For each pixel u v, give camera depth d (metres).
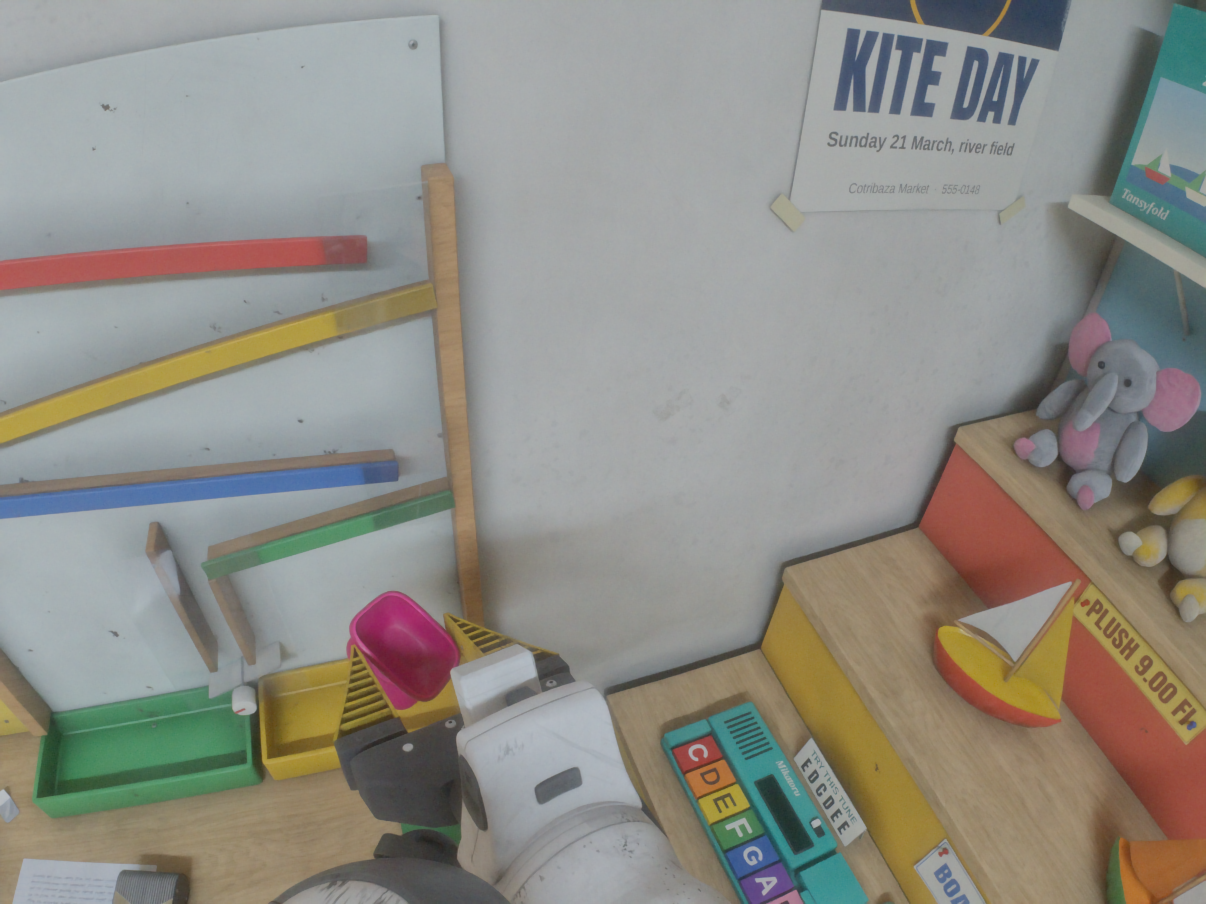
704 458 0.838
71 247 0.452
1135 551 0.717
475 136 0.523
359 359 0.598
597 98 0.533
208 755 0.759
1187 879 0.512
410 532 0.742
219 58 0.413
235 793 0.733
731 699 1.050
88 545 0.615
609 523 0.855
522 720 0.277
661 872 0.260
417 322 0.595
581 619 0.961
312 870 0.675
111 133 0.416
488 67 0.492
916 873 0.782
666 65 0.531
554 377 0.695
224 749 0.768
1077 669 0.781
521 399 0.699
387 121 0.482
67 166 0.417
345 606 0.781
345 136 0.478
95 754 0.740
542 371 0.686
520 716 0.279
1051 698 0.812
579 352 0.686
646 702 1.046
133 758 0.744
